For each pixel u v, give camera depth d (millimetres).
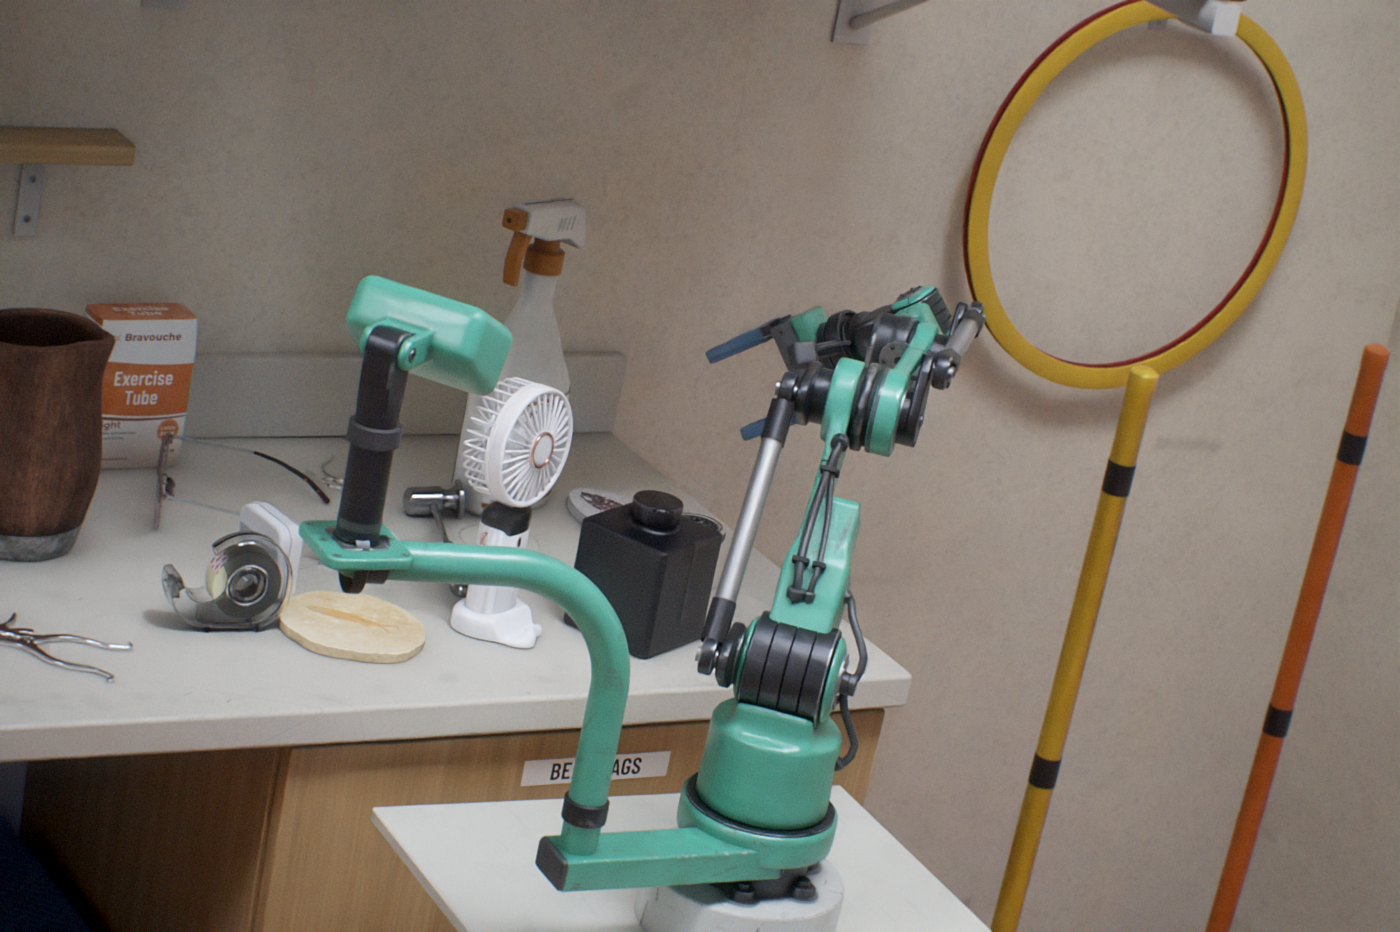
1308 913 3774
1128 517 3563
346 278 2985
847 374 2406
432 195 2995
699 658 2317
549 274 2862
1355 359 3641
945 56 3212
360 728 2512
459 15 2938
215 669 2518
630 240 3117
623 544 2675
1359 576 3699
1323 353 3613
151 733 2423
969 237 3258
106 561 2664
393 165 2964
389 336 2113
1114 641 3623
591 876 2294
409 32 2920
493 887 2416
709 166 3129
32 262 2826
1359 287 3602
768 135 3148
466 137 2989
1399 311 3638
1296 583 3729
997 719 3582
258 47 2854
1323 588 3383
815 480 2390
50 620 2540
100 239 2850
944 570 3463
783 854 2355
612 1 3008
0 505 2597
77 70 2778
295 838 2541
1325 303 3586
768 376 3256
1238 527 3650
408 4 2909
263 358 2953
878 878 2546
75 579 2620
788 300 3233
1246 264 3507
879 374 2415
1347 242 3567
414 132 2961
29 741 2375
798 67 3134
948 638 3502
